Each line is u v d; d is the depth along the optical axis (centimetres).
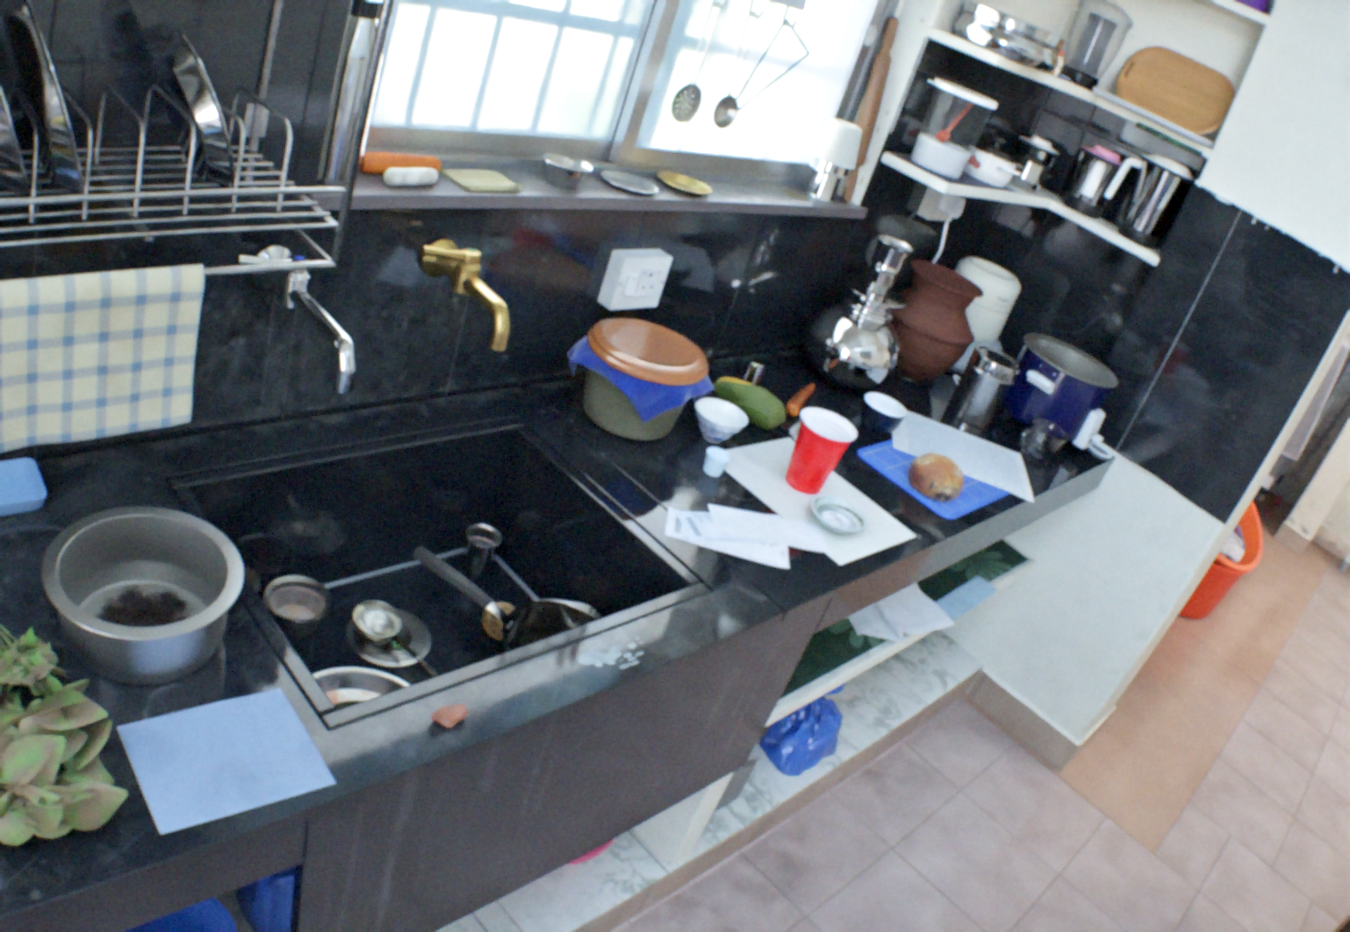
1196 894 214.1
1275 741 282.6
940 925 188.4
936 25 183.4
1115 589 225.7
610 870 166.1
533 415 154.5
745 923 177.0
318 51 106.0
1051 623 238.9
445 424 144.3
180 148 100.5
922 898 193.7
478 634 142.8
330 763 87.6
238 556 94.6
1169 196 202.6
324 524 134.1
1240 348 196.4
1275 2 176.1
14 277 94.8
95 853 70.7
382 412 141.8
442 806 98.6
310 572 137.2
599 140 160.2
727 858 189.6
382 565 147.0
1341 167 174.0
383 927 105.3
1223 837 235.2
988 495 180.1
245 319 119.6
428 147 138.7
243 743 85.9
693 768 141.7
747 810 187.6
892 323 212.4
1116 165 210.6
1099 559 227.6
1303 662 335.0
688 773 141.5
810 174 199.9
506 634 137.6
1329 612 382.4
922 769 228.5
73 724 70.9
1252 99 184.4
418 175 127.4
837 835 203.0
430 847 101.9
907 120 194.6
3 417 78.1
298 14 101.6
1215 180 193.9
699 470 155.7
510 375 159.1
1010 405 212.6
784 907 182.7
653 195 158.8
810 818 205.2
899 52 188.6
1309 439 474.4
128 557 96.4
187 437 121.9
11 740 68.6
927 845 207.3
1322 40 170.8
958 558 173.8
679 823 166.5
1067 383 202.5
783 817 200.0
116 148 95.2
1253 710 294.9
